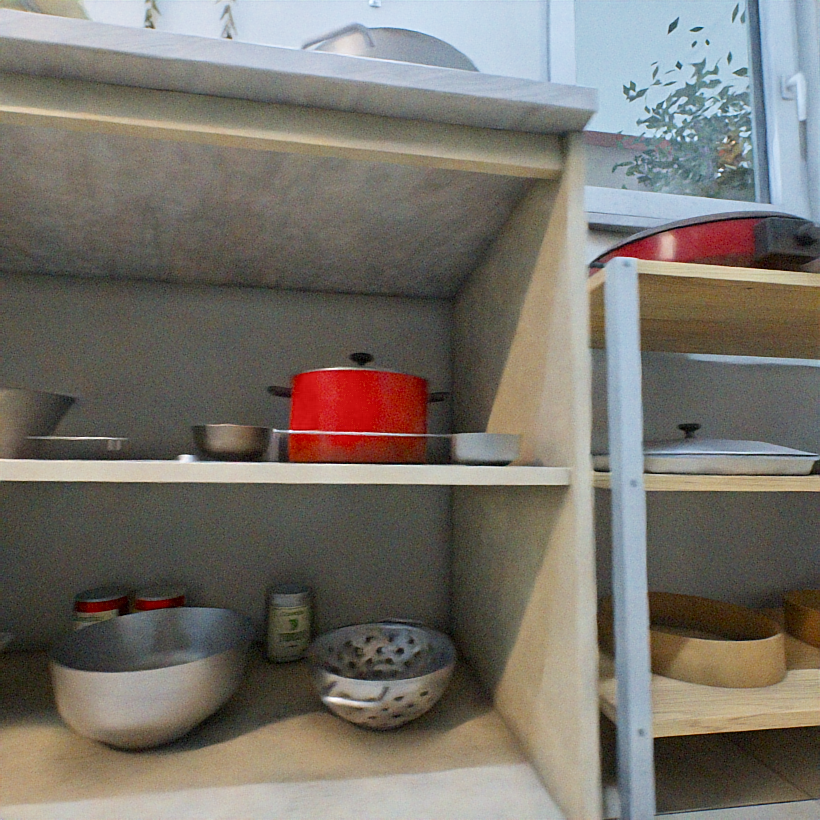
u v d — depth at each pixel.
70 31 0.431
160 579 0.947
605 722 0.865
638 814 0.590
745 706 0.648
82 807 0.498
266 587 0.974
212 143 0.497
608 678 0.728
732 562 1.127
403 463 0.680
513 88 0.490
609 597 0.945
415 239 0.791
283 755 0.591
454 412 1.033
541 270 0.591
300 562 0.988
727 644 0.708
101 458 0.953
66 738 0.620
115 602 0.847
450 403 1.066
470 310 0.924
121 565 0.939
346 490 1.015
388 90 0.475
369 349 1.052
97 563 0.933
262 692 0.751
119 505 0.949
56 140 0.557
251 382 1.009
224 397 0.998
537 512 0.583
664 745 0.796
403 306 1.072
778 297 0.755
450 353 1.077
